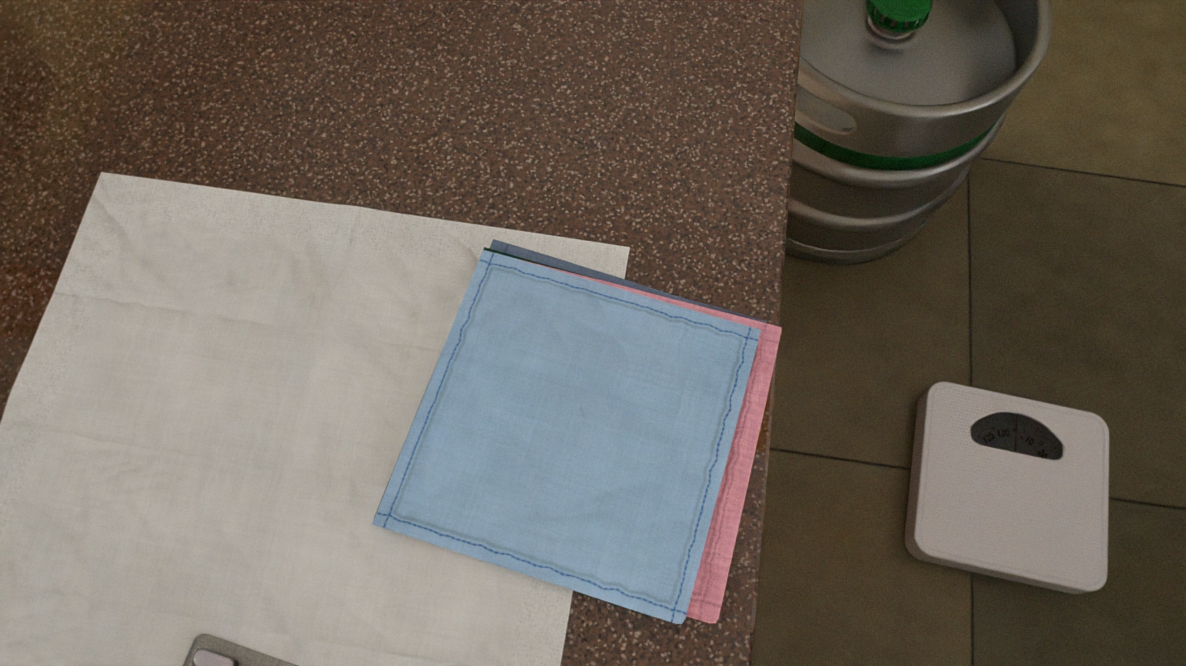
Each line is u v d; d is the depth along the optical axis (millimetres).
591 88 542
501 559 428
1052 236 1525
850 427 1392
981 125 1169
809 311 1468
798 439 1384
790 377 1424
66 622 420
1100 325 1461
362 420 459
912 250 1513
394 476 444
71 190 513
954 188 1382
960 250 1513
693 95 540
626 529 435
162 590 426
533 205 510
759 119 534
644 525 436
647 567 428
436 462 446
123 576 428
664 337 474
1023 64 1139
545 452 448
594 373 465
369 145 525
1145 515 1340
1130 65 1669
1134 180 1570
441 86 542
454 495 440
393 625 421
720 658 417
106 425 457
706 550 433
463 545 430
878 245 1452
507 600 425
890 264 1502
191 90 540
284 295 486
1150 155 1591
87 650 415
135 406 460
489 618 422
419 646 417
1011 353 1441
